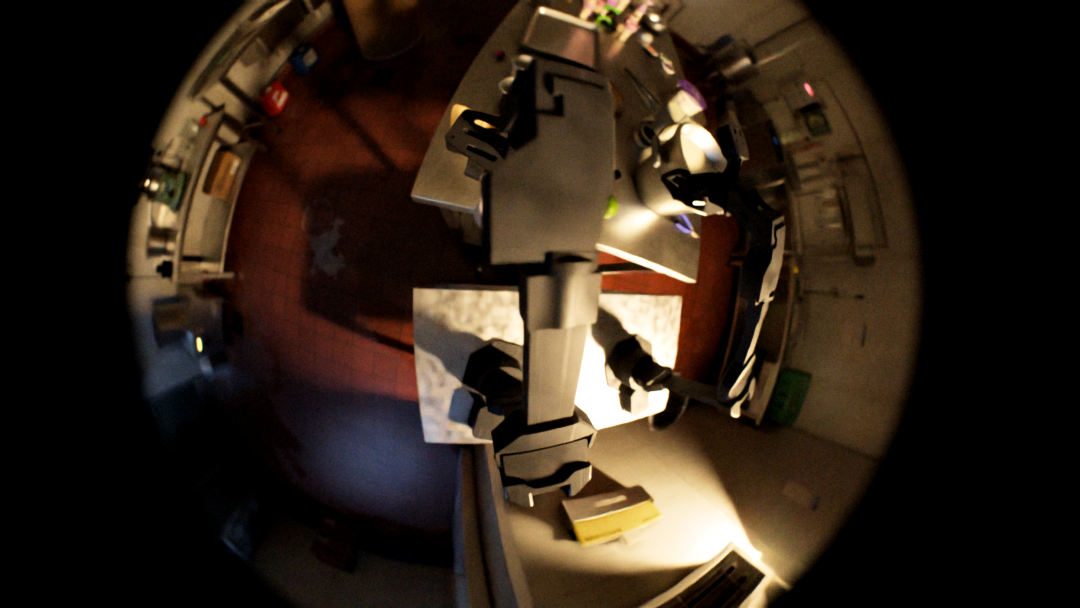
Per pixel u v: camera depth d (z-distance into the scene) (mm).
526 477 183
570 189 105
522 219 104
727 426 1212
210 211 527
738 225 1893
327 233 1060
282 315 980
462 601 324
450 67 1159
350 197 1086
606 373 683
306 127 923
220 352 693
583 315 140
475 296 594
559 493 675
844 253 663
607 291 1235
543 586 246
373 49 874
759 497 379
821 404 666
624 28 459
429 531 1232
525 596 207
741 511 357
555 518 537
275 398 935
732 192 202
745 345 251
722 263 1800
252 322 888
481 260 1290
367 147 1085
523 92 96
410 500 1203
